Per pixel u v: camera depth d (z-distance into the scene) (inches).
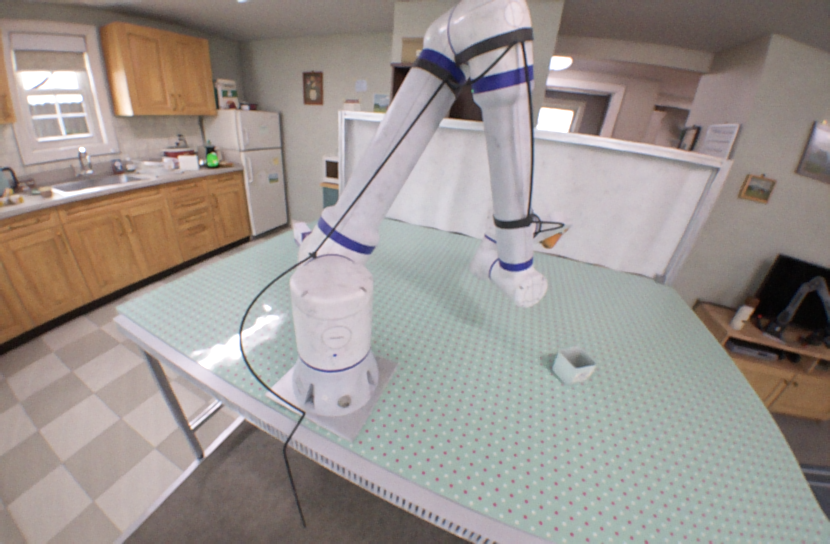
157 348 27.08
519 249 25.51
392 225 66.08
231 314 32.99
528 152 21.43
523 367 29.33
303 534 39.01
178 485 42.20
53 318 66.41
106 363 61.76
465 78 22.73
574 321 37.44
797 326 55.80
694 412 24.48
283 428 21.48
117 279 81.18
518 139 20.49
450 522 17.06
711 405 25.16
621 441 21.96
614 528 16.13
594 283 48.03
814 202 51.85
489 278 31.47
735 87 57.85
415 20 71.96
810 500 14.61
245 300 35.72
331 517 41.55
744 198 58.84
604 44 77.50
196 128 114.19
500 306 39.46
